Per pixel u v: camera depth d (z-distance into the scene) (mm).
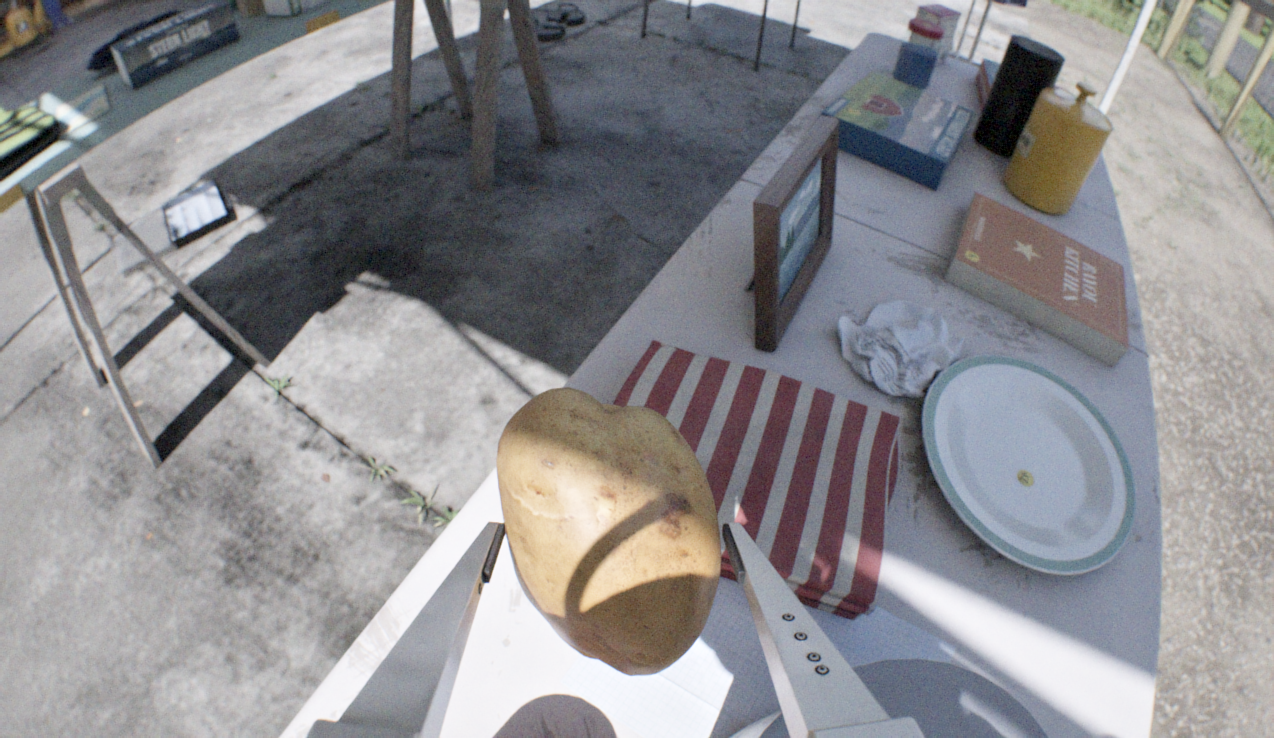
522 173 2064
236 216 1854
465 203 1929
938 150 780
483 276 1693
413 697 117
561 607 188
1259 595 1070
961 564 426
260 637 972
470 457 1299
